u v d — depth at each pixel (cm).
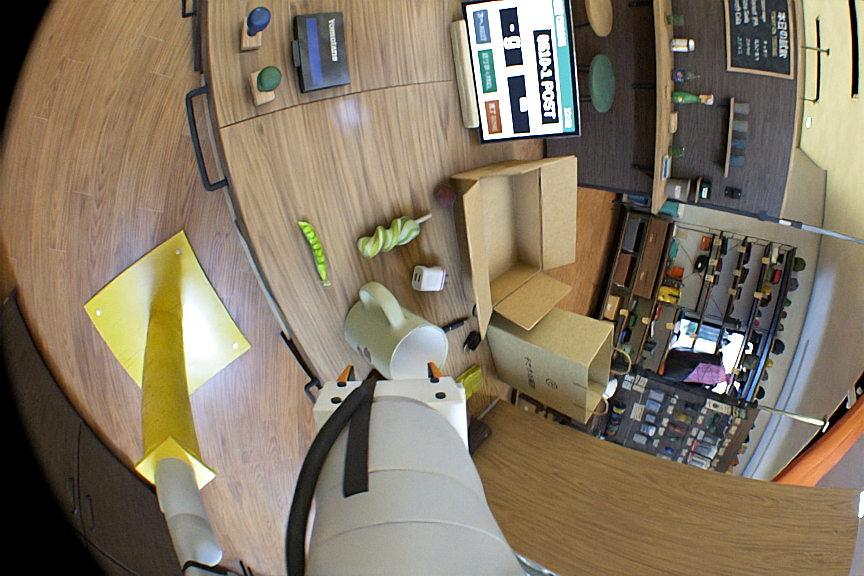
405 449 10.0
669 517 42.0
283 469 103.5
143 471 19.0
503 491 55.2
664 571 32.4
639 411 226.7
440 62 44.8
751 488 40.7
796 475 100.6
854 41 150.6
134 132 44.4
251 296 91.8
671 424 210.3
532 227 67.7
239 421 87.1
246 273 89.3
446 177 52.0
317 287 37.1
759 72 122.5
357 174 38.9
